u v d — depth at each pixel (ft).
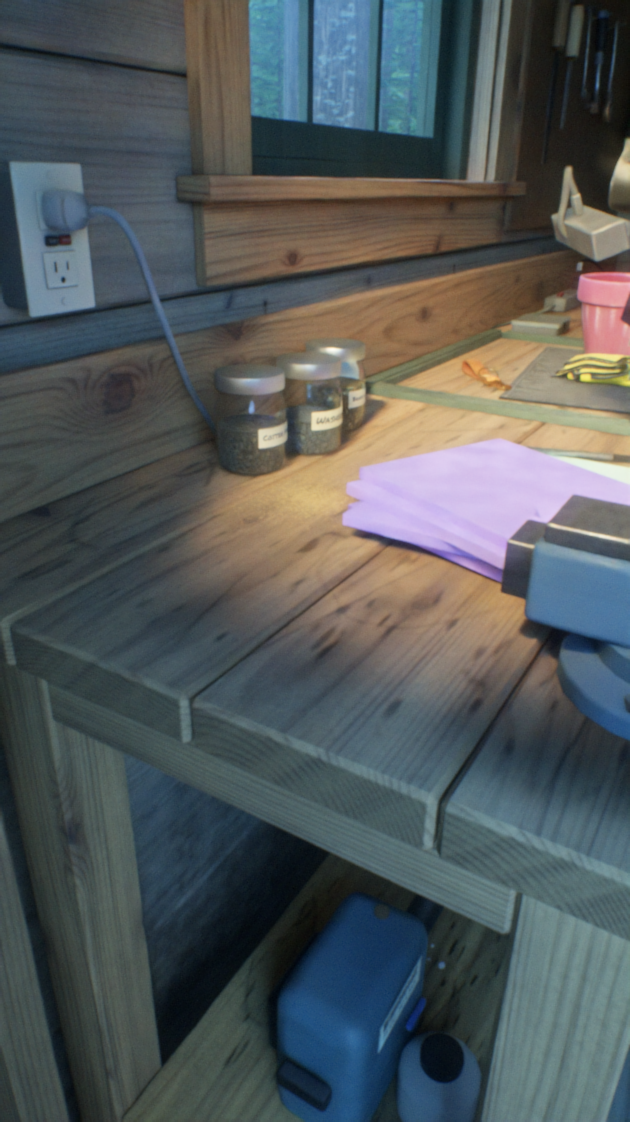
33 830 2.353
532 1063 1.575
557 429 3.099
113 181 2.391
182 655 1.595
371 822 1.323
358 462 2.700
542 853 1.155
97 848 2.366
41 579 1.887
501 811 1.209
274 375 2.450
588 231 2.197
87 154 2.285
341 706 1.449
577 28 5.114
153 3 2.356
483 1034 3.164
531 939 1.452
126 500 2.356
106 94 2.291
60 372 2.229
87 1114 3.006
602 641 1.474
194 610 1.762
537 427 3.156
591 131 6.253
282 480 2.557
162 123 2.502
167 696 1.491
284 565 1.973
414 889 1.568
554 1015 1.493
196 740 1.494
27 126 2.099
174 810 3.531
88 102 2.245
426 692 1.492
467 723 1.408
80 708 1.968
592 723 1.407
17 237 2.034
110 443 2.464
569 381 3.790
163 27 2.411
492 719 1.440
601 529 1.399
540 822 1.189
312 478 2.550
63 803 2.201
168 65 2.470
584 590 1.417
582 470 2.244
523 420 3.206
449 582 1.902
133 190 2.467
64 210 1.987
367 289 3.903
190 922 3.898
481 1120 1.730
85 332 2.442
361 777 1.296
